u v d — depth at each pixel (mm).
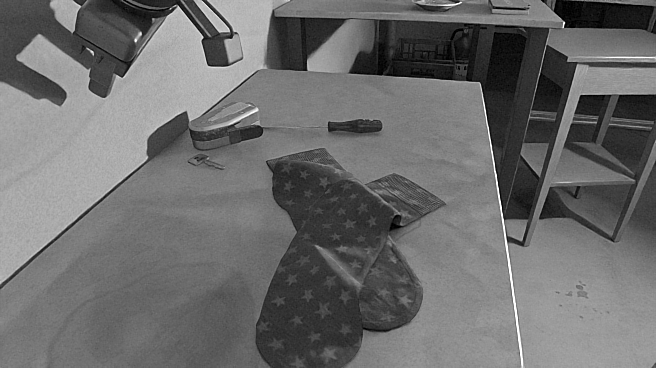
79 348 303
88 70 435
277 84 782
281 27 966
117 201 467
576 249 1464
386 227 399
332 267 343
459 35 2590
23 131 368
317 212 434
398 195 460
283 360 291
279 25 953
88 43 317
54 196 411
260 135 575
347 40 1685
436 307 332
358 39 1914
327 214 430
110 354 299
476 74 2693
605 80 1165
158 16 326
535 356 1110
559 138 1243
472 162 523
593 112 2482
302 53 956
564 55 1102
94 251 396
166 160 545
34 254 394
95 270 374
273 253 390
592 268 1382
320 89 754
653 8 3082
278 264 377
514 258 1436
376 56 2548
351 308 313
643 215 1617
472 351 296
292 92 744
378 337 309
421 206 442
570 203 1699
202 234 415
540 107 2553
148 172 520
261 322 320
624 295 1276
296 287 347
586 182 1348
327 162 526
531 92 875
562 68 1226
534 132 2260
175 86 593
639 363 1073
